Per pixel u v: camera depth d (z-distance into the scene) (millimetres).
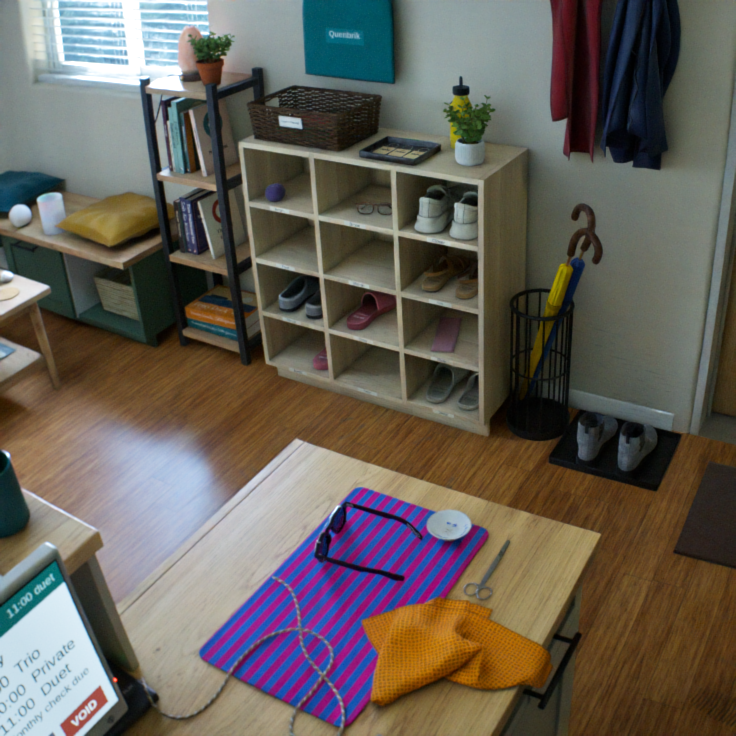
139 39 3361
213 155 2938
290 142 2766
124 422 2938
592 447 2756
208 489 2642
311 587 1335
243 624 1253
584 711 1941
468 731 1101
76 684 869
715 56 2421
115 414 2978
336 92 2905
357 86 2944
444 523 1472
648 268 2782
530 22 2603
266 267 3056
